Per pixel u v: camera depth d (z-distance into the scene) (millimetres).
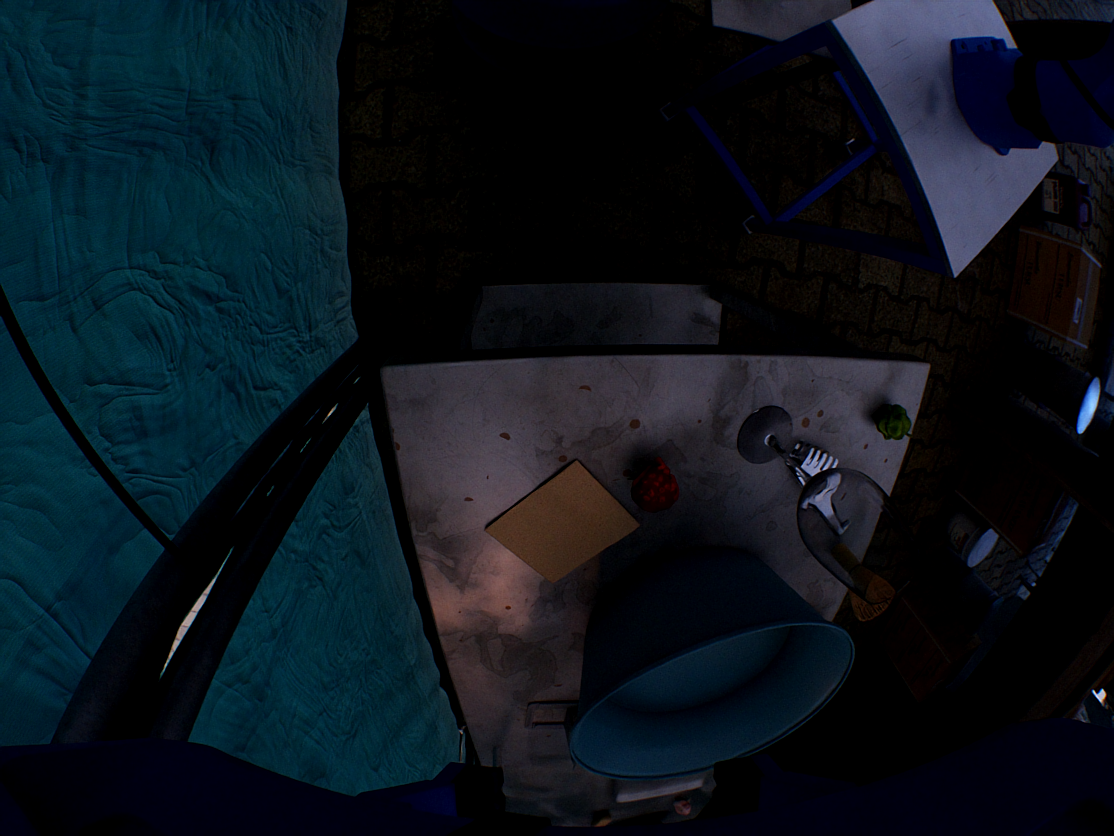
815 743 1916
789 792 73
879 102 339
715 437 462
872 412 467
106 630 276
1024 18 523
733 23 456
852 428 474
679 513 505
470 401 421
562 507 482
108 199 273
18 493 184
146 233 346
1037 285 1043
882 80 319
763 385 438
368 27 759
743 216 1048
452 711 2033
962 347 1317
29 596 173
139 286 346
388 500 1331
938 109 328
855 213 1077
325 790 65
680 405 441
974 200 385
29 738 120
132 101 245
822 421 466
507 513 480
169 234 388
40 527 204
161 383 391
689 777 933
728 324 1228
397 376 403
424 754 1378
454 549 502
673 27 821
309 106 678
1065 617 968
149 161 322
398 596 1347
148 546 365
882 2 262
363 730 925
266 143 575
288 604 661
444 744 1647
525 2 406
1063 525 2166
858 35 293
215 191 472
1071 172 893
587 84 834
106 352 303
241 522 553
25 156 136
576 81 776
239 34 391
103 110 211
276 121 582
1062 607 998
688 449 466
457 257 1086
